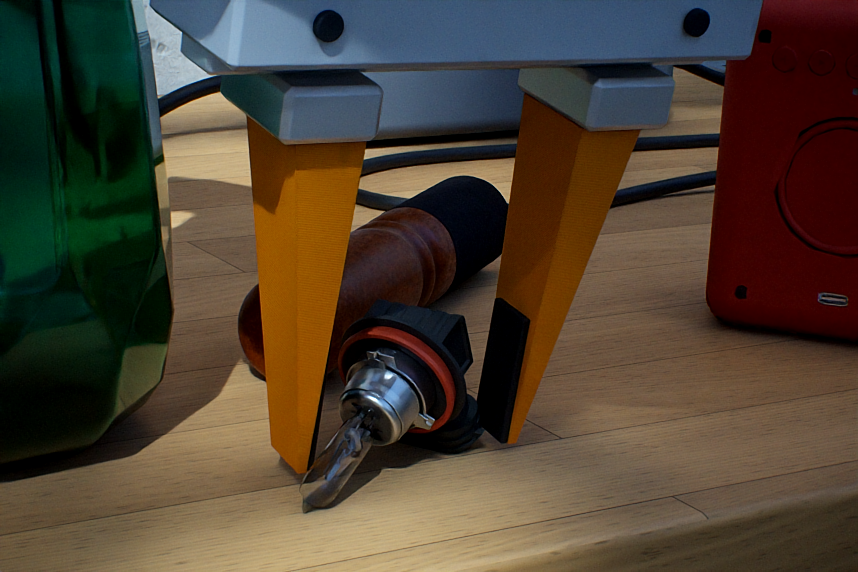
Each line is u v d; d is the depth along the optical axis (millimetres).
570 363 539
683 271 643
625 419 496
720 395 518
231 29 369
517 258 457
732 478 459
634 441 480
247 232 666
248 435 471
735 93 559
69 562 394
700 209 734
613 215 717
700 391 521
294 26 374
